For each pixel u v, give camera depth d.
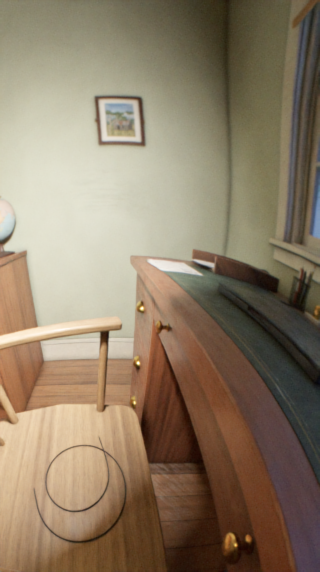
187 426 0.829
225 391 0.161
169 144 0.596
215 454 0.228
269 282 0.504
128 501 0.418
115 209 0.955
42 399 1.398
